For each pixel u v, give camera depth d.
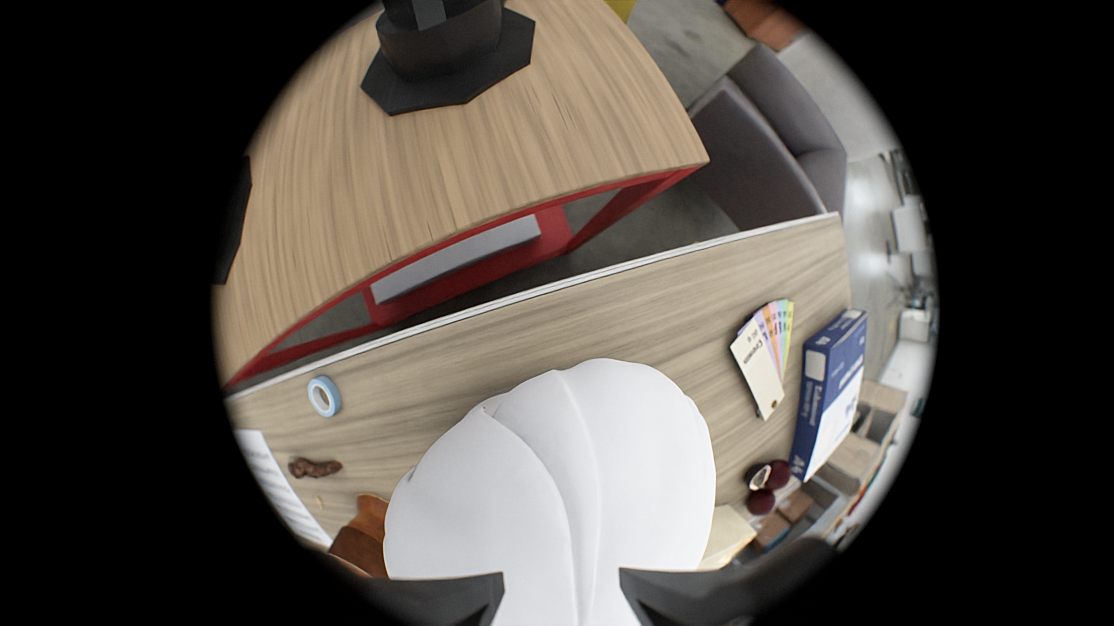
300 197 0.160
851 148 0.731
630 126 0.221
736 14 1.117
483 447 0.107
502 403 0.139
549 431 0.117
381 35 0.096
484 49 0.167
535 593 0.066
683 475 0.124
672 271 0.269
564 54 0.201
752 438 0.320
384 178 0.183
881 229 1.959
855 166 1.719
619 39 0.209
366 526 0.169
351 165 0.173
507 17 0.174
